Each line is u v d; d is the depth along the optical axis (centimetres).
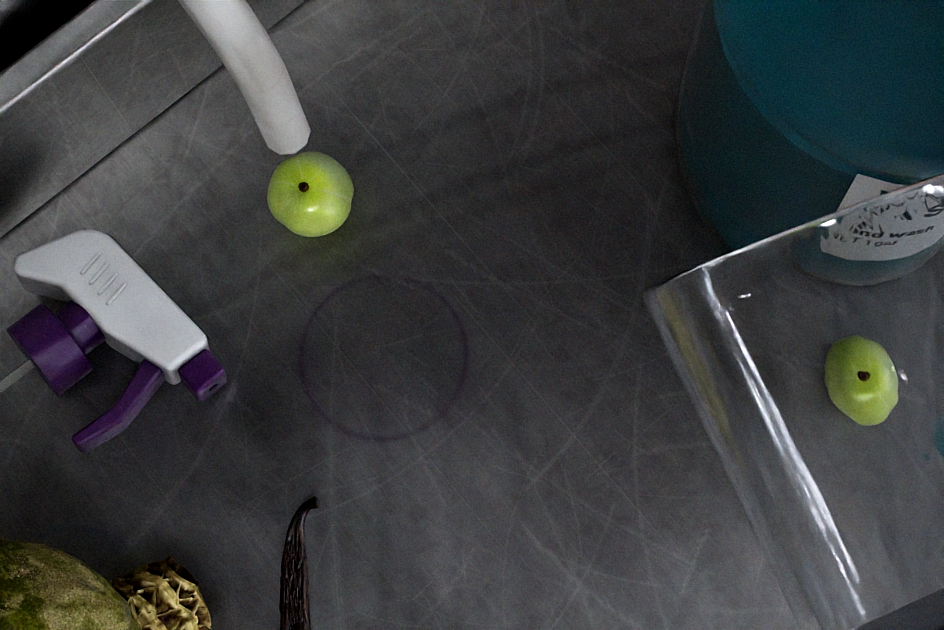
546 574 65.9
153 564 64.6
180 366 66.8
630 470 66.9
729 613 65.2
